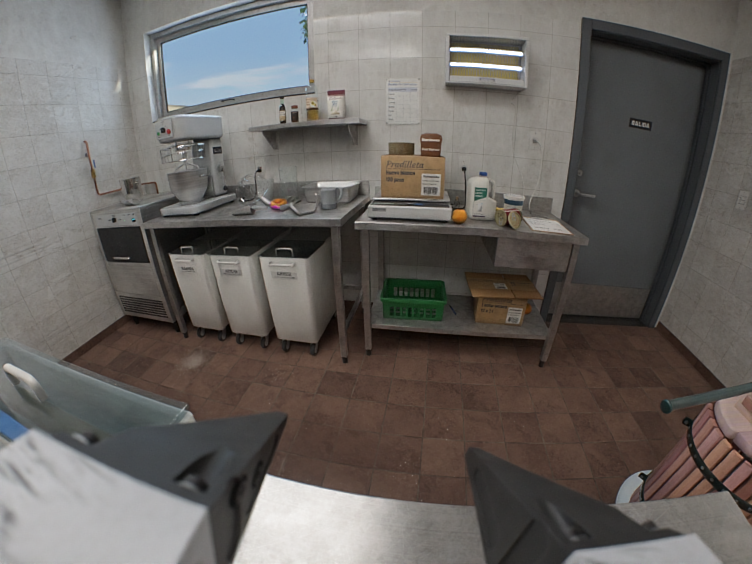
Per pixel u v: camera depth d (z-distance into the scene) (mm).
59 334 1577
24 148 1209
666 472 638
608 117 1595
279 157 1995
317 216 1463
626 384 1538
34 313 1396
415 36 1520
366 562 228
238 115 1890
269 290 1711
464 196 1908
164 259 1769
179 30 1697
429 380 1703
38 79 1177
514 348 1941
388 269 2251
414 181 1523
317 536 250
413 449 1288
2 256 1176
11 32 932
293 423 1415
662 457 1066
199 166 1834
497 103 1626
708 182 1496
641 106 1506
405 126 1787
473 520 262
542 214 1782
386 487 1116
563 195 1796
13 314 1257
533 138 1673
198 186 1680
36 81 1169
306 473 1167
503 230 1400
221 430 75
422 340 2055
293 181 2061
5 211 1165
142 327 2132
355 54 1619
